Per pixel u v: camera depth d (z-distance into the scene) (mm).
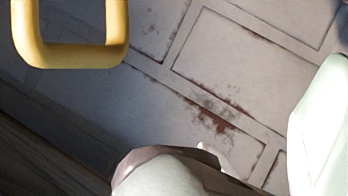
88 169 657
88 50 389
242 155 644
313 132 209
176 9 664
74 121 723
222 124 651
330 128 206
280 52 620
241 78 639
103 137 709
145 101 685
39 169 669
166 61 674
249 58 634
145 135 687
